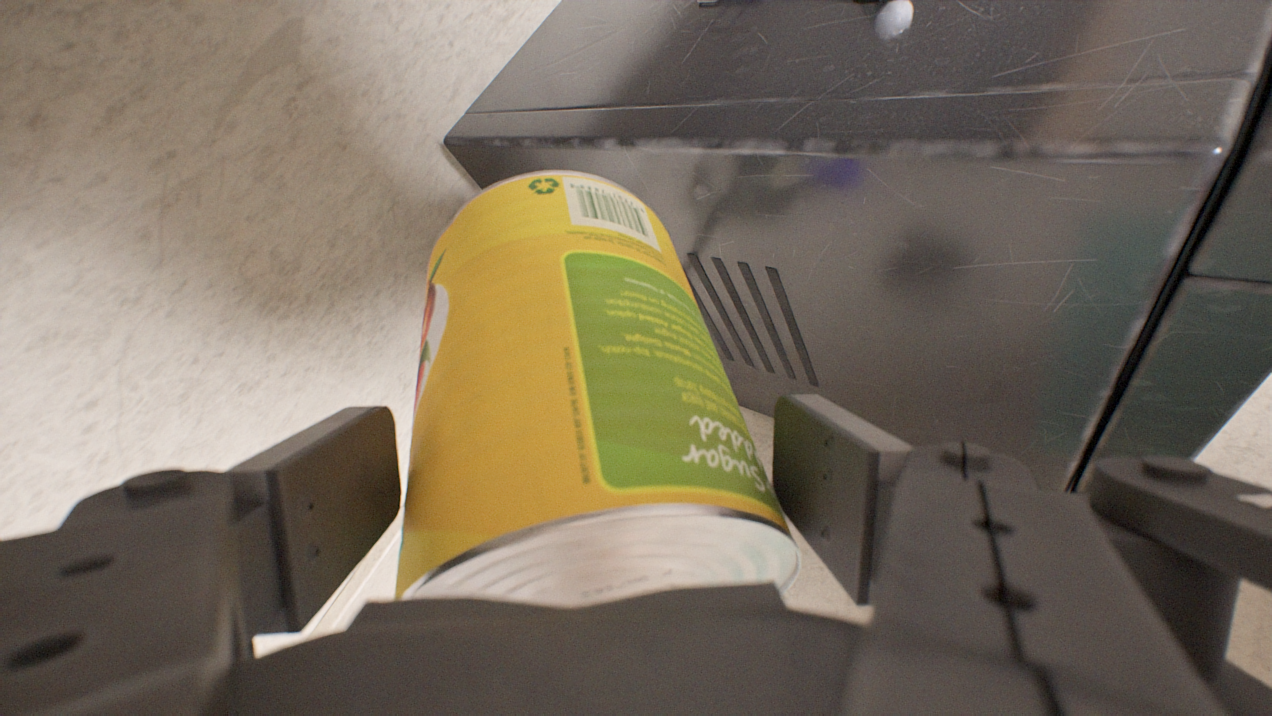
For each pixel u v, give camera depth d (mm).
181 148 302
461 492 84
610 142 251
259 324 352
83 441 306
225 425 354
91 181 281
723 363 404
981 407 268
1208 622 54
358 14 345
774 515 92
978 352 233
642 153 242
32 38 256
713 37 257
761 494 93
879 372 292
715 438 94
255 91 318
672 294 123
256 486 65
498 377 96
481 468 85
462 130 334
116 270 297
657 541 84
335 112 351
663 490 80
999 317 209
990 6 184
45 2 256
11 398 282
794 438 96
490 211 134
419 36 375
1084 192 151
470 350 104
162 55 287
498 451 86
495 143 308
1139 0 158
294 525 68
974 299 208
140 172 293
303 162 345
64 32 262
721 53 246
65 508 309
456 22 391
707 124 222
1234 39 139
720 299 320
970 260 192
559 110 290
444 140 342
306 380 383
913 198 183
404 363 434
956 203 176
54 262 280
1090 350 198
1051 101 154
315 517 73
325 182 357
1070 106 150
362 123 364
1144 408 209
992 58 172
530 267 115
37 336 283
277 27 318
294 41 325
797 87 209
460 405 97
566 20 353
